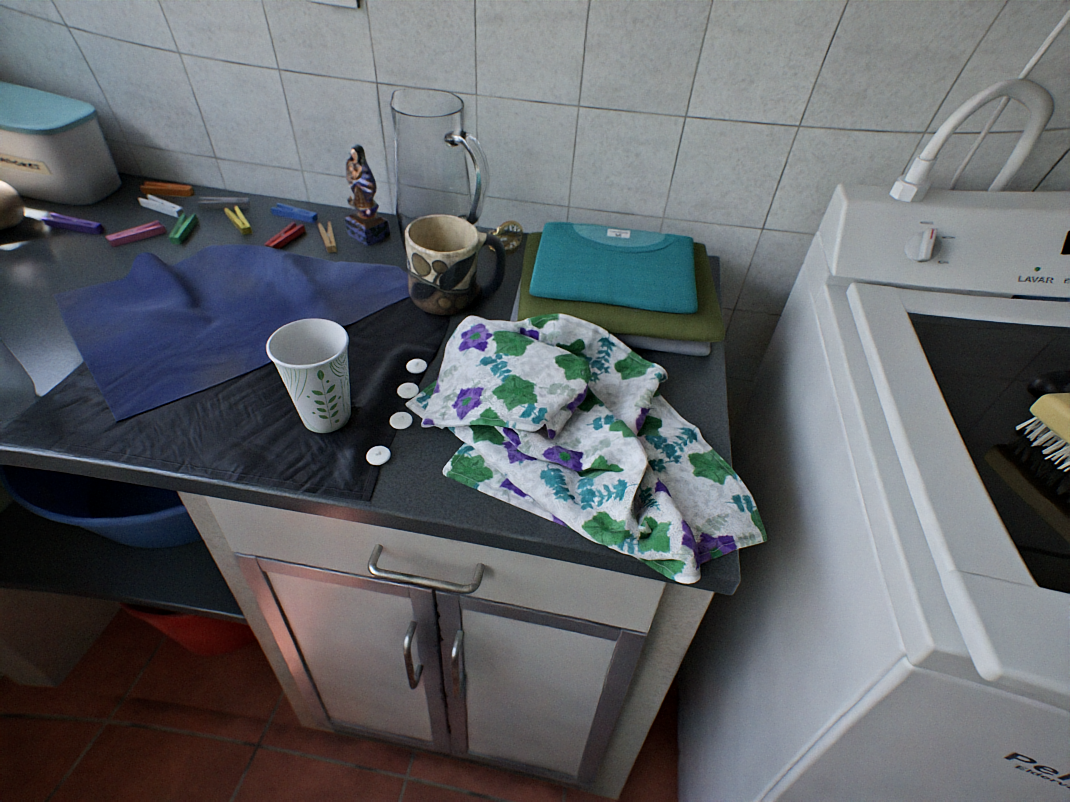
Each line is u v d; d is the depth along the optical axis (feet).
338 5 2.868
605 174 3.159
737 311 3.548
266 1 2.947
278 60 3.106
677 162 3.055
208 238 3.253
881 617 1.811
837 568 2.129
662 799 4.011
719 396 2.546
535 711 3.193
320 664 3.316
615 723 3.218
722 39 2.689
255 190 3.624
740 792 2.804
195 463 2.205
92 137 3.347
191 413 2.374
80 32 3.249
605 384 2.554
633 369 2.608
